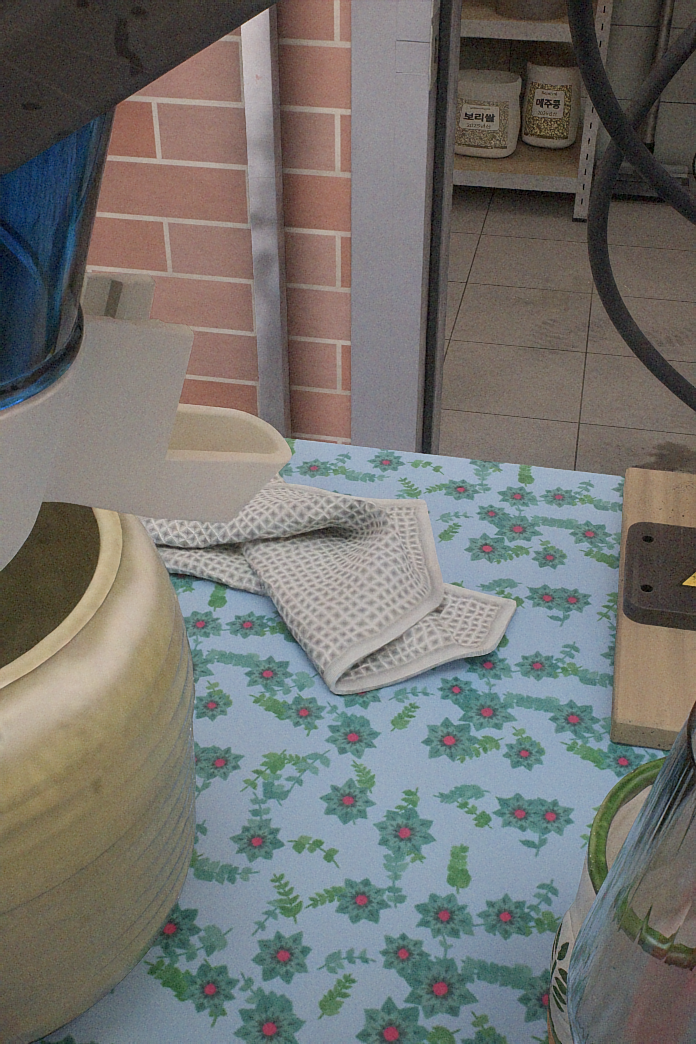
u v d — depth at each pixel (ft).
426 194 4.254
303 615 1.899
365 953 1.476
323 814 1.649
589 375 8.452
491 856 1.592
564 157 10.832
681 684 1.780
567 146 11.014
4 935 1.152
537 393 8.254
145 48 0.283
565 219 10.698
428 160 4.200
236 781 1.697
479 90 10.460
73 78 0.285
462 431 7.864
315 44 4.022
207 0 0.278
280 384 4.690
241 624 1.966
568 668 1.881
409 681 1.858
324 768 1.716
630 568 1.948
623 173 11.206
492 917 1.517
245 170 4.329
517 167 10.632
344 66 4.045
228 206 4.423
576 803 1.664
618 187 10.998
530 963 1.464
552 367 8.545
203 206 4.443
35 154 0.297
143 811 1.217
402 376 4.673
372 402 4.768
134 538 1.275
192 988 1.438
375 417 4.806
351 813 1.651
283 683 1.855
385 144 4.157
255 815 1.648
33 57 0.281
